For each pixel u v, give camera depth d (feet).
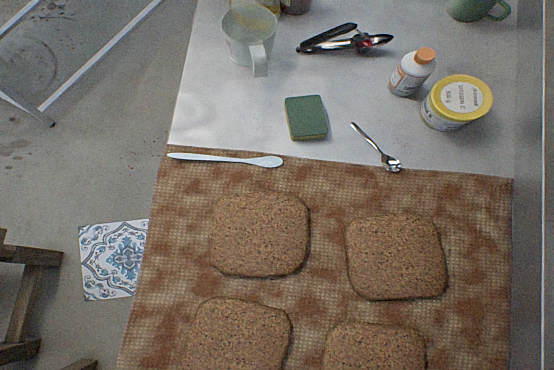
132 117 6.121
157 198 3.027
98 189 5.880
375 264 2.870
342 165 3.097
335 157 3.114
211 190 3.045
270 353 2.736
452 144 3.146
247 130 3.153
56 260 5.509
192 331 2.765
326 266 2.934
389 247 2.897
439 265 2.873
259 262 2.865
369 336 2.766
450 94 2.927
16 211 5.799
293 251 2.883
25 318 5.044
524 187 2.940
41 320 5.486
